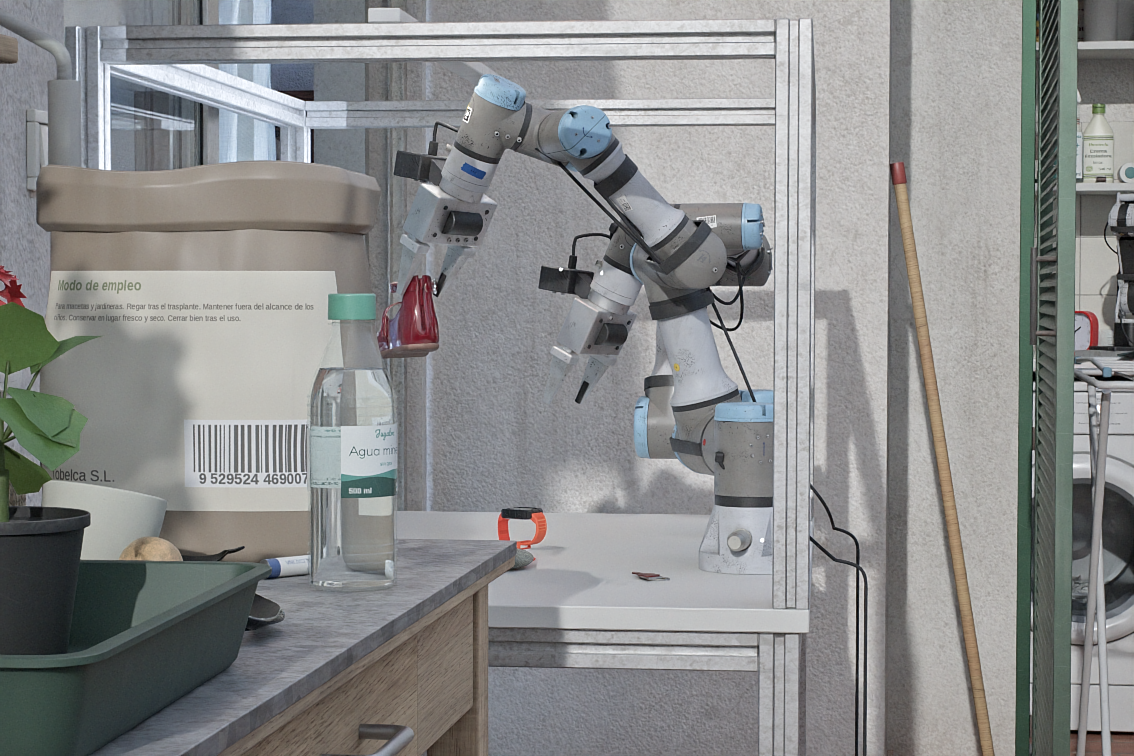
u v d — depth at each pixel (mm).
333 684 1339
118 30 2618
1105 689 4249
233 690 1222
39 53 2426
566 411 4357
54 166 1811
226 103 3201
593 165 2864
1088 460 5538
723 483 2909
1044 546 4630
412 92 4334
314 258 1774
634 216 2895
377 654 1451
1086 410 5569
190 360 1766
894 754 5074
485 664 1938
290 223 1764
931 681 5056
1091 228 6142
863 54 4253
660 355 3352
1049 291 4677
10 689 985
